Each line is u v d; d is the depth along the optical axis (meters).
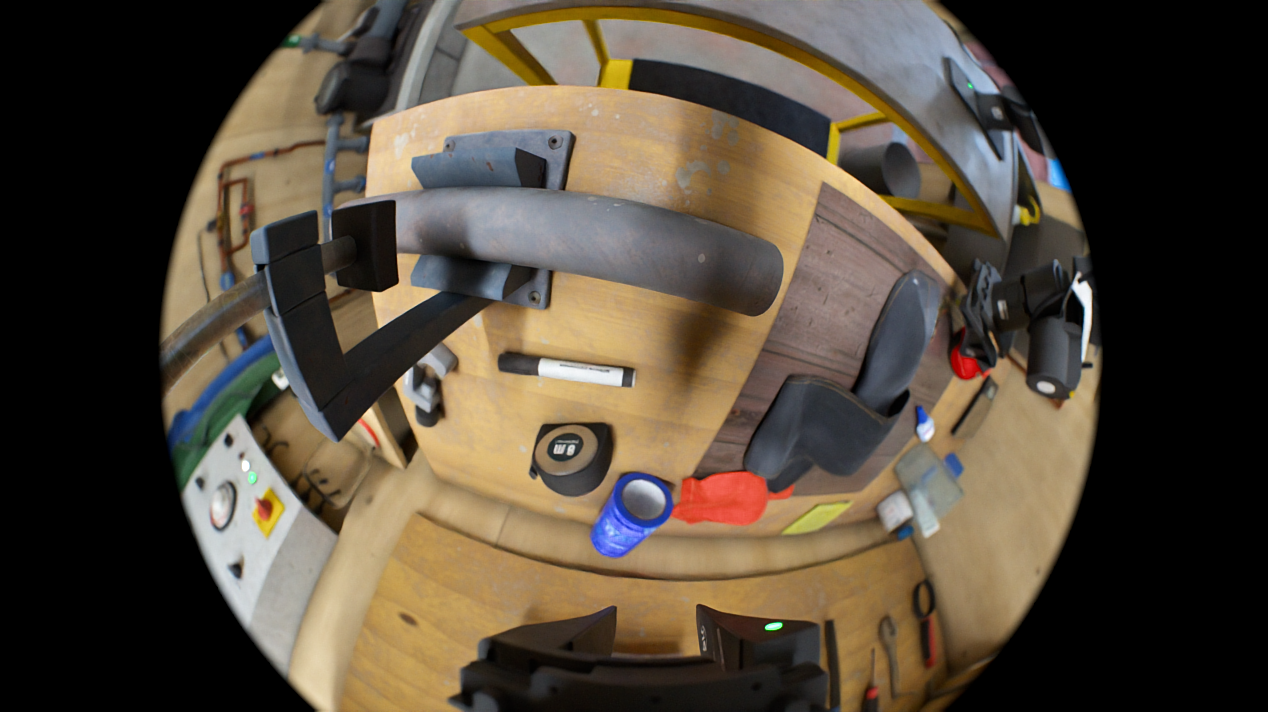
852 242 0.174
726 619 0.062
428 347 0.132
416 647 0.143
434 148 0.151
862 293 0.196
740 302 0.143
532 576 0.330
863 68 0.079
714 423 0.291
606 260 0.134
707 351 0.245
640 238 0.126
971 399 0.253
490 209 0.121
